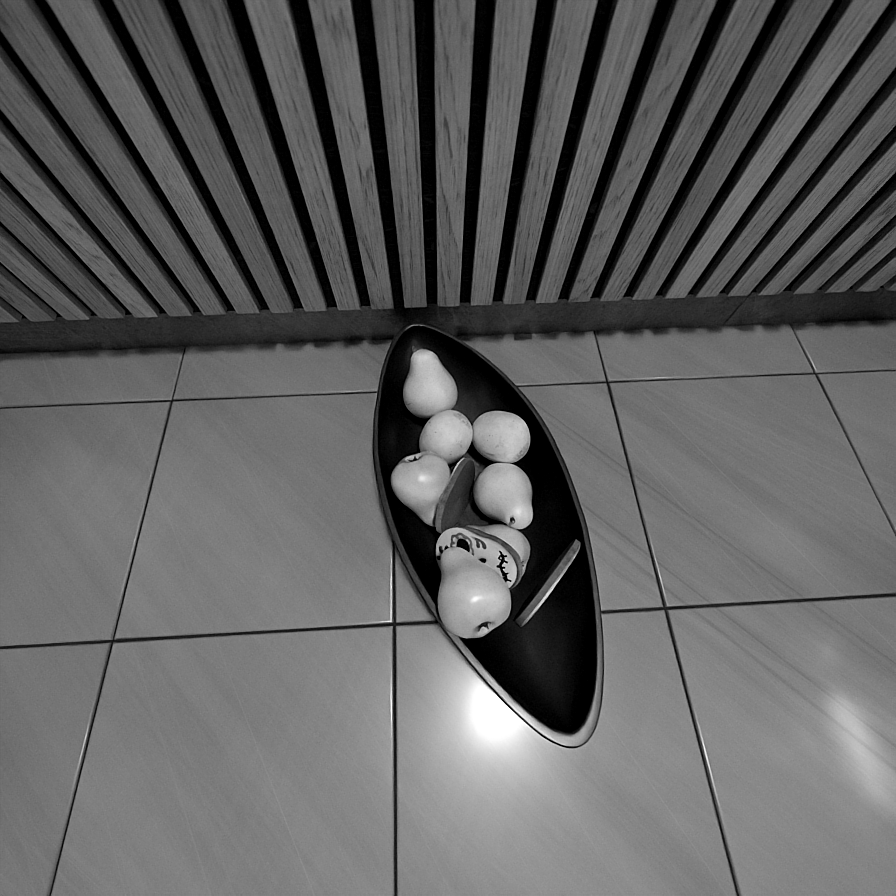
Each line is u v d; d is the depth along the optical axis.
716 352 0.621
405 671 0.445
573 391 0.592
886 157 0.379
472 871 0.379
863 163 0.394
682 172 0.381
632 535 0.508
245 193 0.384
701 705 0.434
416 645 0.455
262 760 0.412
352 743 0.418
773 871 0.381
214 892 0.372
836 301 0.606
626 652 0.455
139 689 0.436
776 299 0.596
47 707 0.429
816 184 0.400
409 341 0.539
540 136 0.347
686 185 0.404
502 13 0.278
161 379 0.593
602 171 0.387
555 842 0.388
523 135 0.356
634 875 0.379
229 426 0.563
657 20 0.294
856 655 0.455
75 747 0.415
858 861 0.384
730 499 0.527
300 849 0.384
